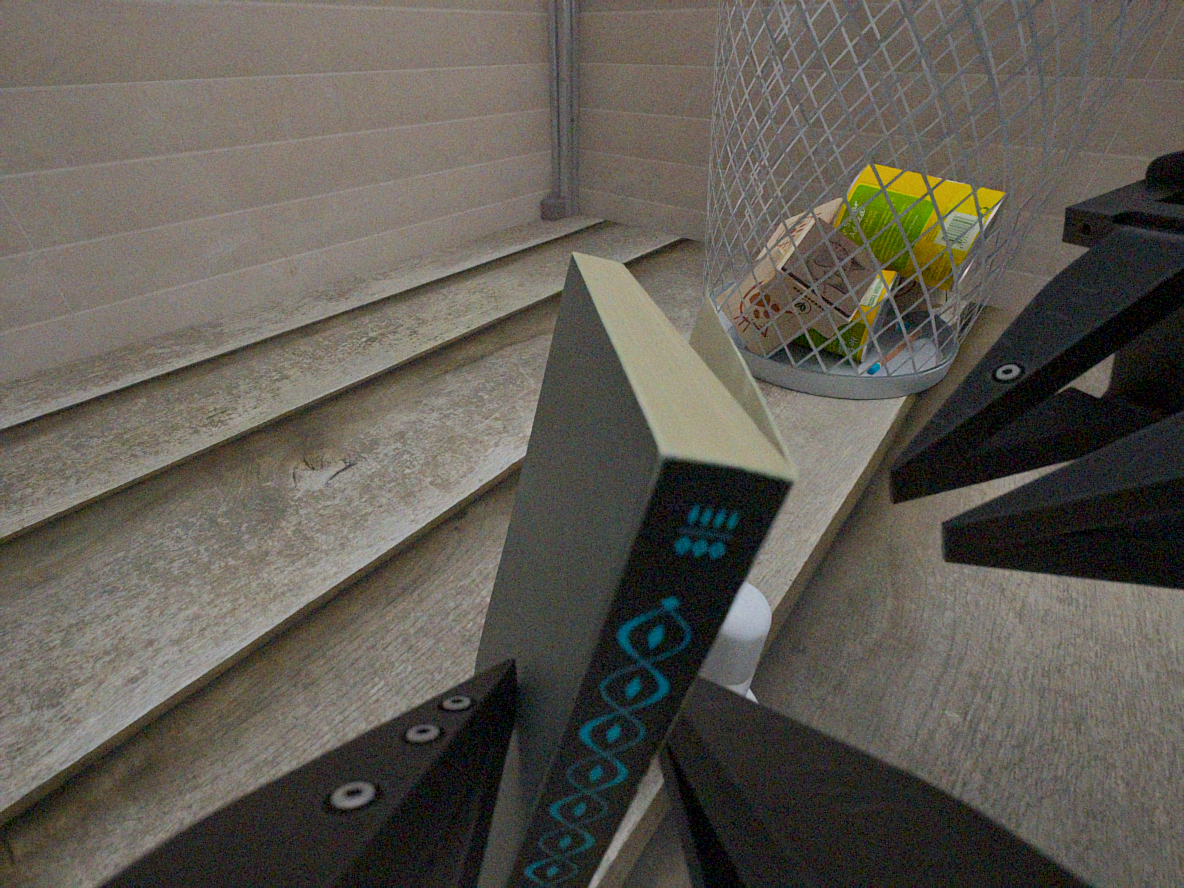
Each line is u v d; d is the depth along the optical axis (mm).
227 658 243
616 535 58
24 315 434
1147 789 200
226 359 470
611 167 776
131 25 416
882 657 243
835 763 56
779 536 302
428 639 251
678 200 731
